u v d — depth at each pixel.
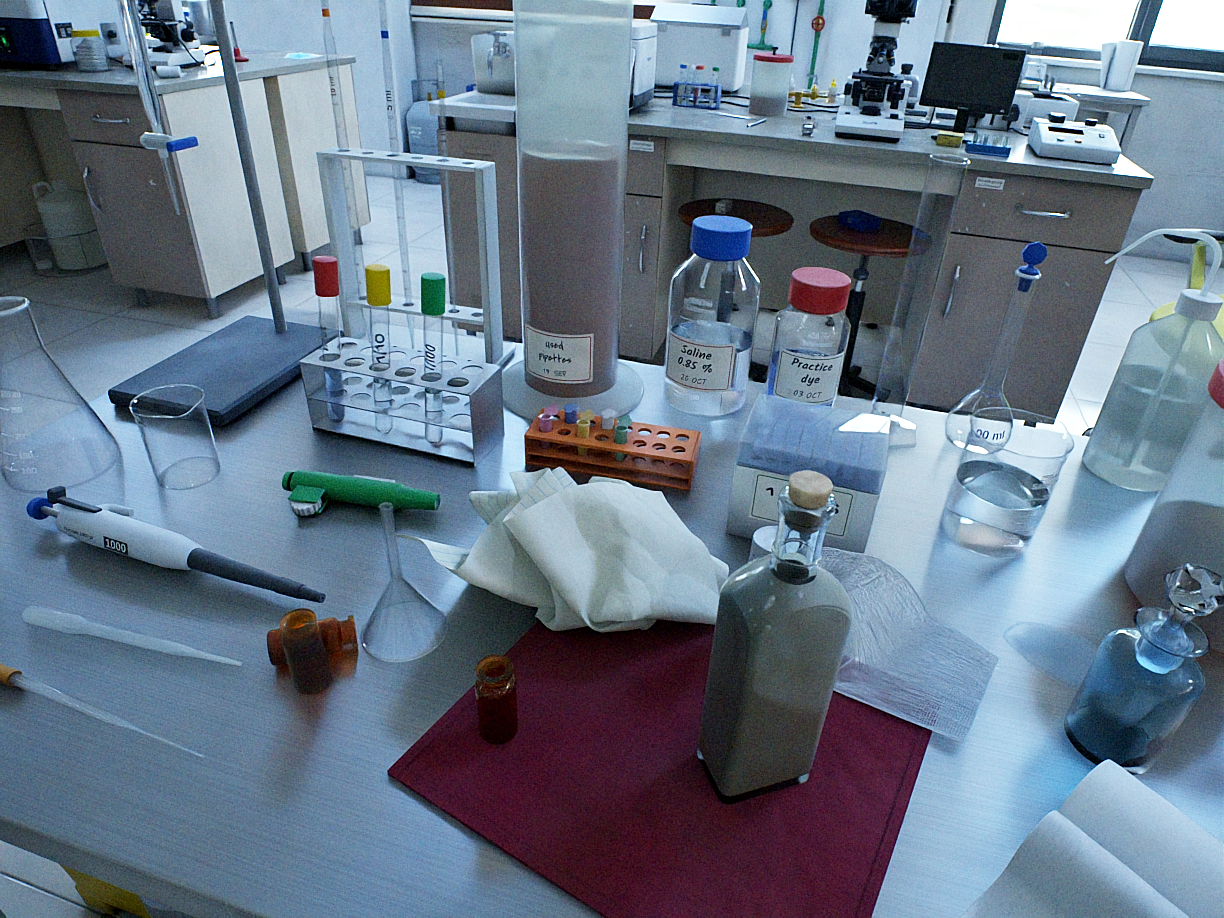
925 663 0.484
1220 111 3.863
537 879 0.362
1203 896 0.326
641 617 0.459
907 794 0.406
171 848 0.365
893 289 2.755
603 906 0.350
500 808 0.389
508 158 2.369
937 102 2.188
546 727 0.432
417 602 0.516
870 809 0.397
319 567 0.541
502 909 0.350
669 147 2.258
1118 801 0.360
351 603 0.512
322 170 0.733
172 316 2.976
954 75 2.148
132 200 2.736
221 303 3.106
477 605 0.517
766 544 0.450
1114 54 3.776
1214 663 0.499
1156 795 0.364
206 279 2.849
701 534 0.593
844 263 2.756
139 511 0.584
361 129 4.911
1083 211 2.016
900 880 0.369
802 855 0.375
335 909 0.345
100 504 0.589
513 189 2.416
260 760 0.408
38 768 0.396
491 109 2.276
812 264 2.789
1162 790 0.416
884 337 3.114
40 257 3.485
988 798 0.409
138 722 0.424
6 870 1.161
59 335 2.789
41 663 0.455
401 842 0.374
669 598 0.475
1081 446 0.736
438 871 0.363
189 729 0.422
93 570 0.526
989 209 2.077
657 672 0.470
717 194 2.755
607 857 0.370
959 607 0.536
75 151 2.696
